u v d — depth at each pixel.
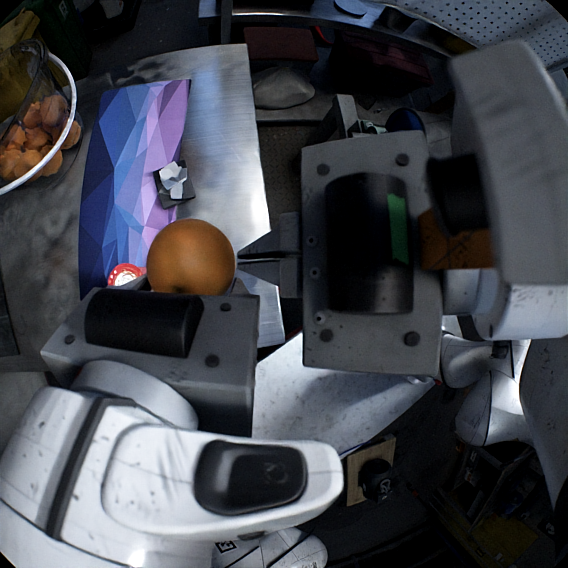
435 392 1.799
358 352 0.110
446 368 0.456
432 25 0.515
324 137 0.927
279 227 0.143
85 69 0.940
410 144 0.097
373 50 0.948
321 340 0.118
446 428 1.913
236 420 0.107
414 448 1.851
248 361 0.107
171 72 0.422
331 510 1.774
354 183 0.094
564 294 0.056
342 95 0.682
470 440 0.314
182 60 0.421
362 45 0.933
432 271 0.095
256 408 0.602
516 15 0.212
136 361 0.097
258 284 0.520
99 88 0.386
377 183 0.091
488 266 0.054
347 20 0.477
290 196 1.403
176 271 0.160
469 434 0.315
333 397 0.640
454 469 2.100
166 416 0.083
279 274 0.142
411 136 0.097
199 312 0.124
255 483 0.057
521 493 1.259
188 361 0.102
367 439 0.685
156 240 0.167
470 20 0.337
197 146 0.463
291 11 0.445
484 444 0.296
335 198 0.101
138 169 0.441
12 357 0.406
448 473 2.083
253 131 0.481
